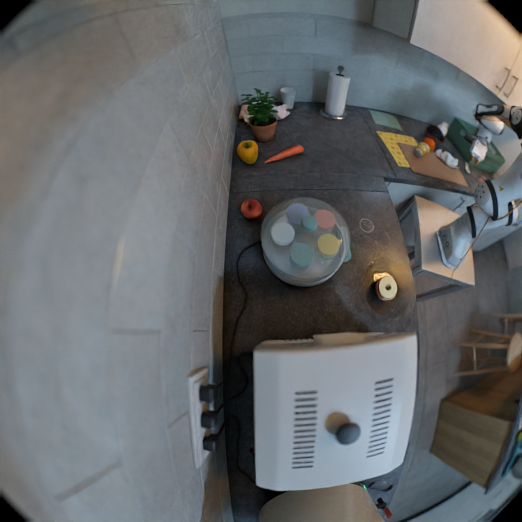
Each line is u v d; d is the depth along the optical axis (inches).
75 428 2.80
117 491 2.60
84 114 3.69
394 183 27.37
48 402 2.33
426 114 28.23
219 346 19.37
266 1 11.93
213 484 10.57
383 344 10.43
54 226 3.61
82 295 4.71
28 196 2.53
